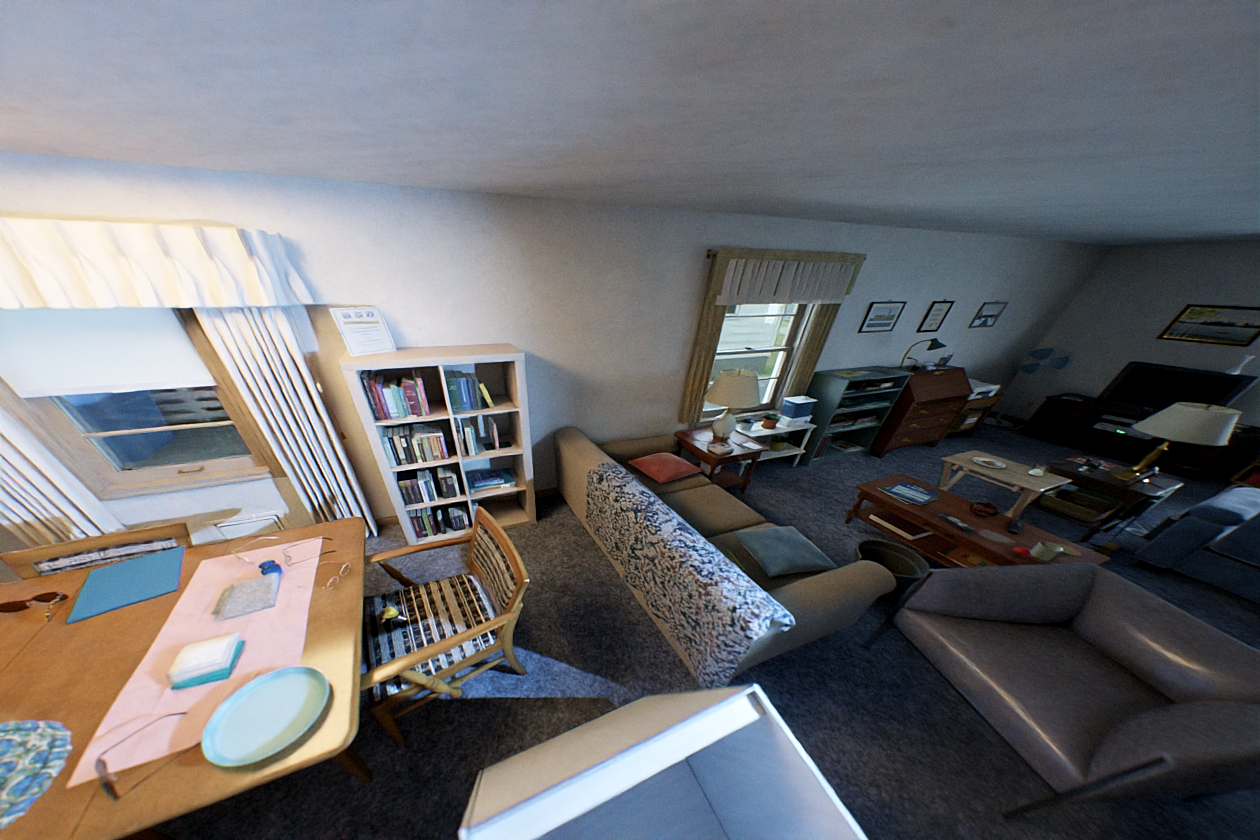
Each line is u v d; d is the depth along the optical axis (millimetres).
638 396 2788
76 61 694
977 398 3817
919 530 2449
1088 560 1914
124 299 1439
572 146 1115
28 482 1697
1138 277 3743
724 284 2406
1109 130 930
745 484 3020
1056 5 512
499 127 978
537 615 1968
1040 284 3767
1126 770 979
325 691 989
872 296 3049
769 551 1815
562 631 1883
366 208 1665
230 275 1488
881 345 3436
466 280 1962
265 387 1813
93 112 925
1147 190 1528
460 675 1670
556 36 597
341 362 1683
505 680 1652
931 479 3370
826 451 3713
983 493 3163
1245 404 3394
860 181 1463
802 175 1390
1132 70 665
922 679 1686
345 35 604
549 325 2251
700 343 2649
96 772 815
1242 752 919
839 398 3148
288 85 772
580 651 1785
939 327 3559
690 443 2873
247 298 1565
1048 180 1402
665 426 3058
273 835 1190
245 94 815
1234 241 3277
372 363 1726
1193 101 775
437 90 783
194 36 613
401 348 2005
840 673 1705
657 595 1649
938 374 3536
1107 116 852
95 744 883
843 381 3086
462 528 2540
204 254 1446
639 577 1813
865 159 1190
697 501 2346
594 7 531
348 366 1698
